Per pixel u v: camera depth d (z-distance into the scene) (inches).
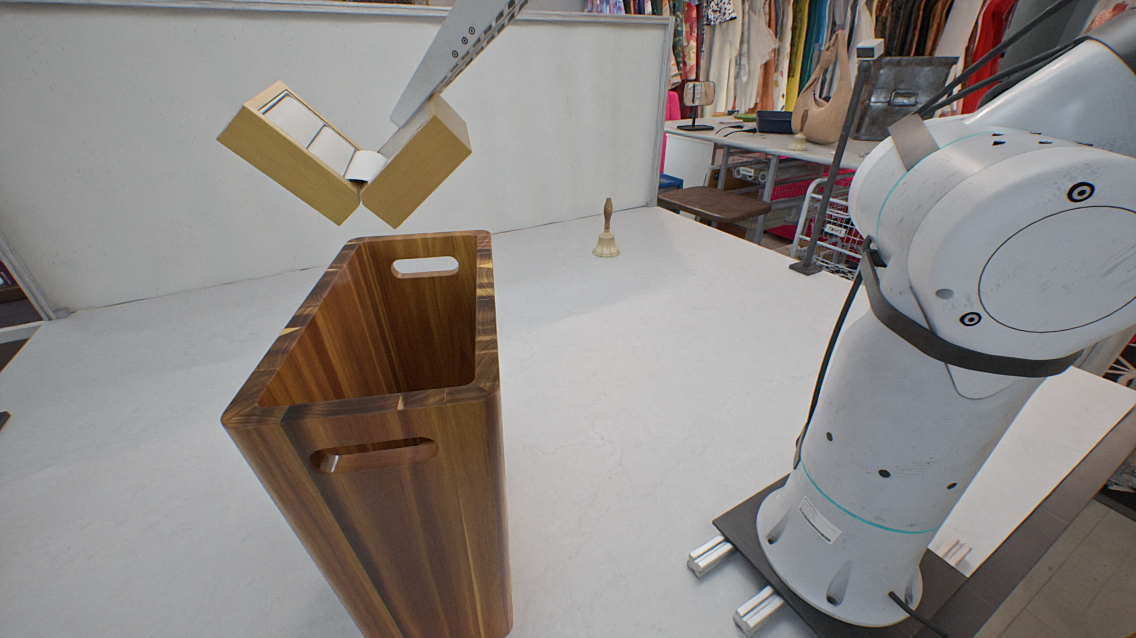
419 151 9.31
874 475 14.33
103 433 26.91
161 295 42.49
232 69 38.00
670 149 146.28
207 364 32.94
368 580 13.58
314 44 39.97
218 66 37.57
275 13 37.86
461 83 47.43
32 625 17.79
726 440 26.16
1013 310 10.23
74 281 39.09
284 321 38.27
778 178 87.73
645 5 161.96
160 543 20.78
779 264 48.19
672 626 17.64
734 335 35.99
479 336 12.75
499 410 11.15
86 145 35.77
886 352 12.83
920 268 11.02
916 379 12.43
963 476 13.51
